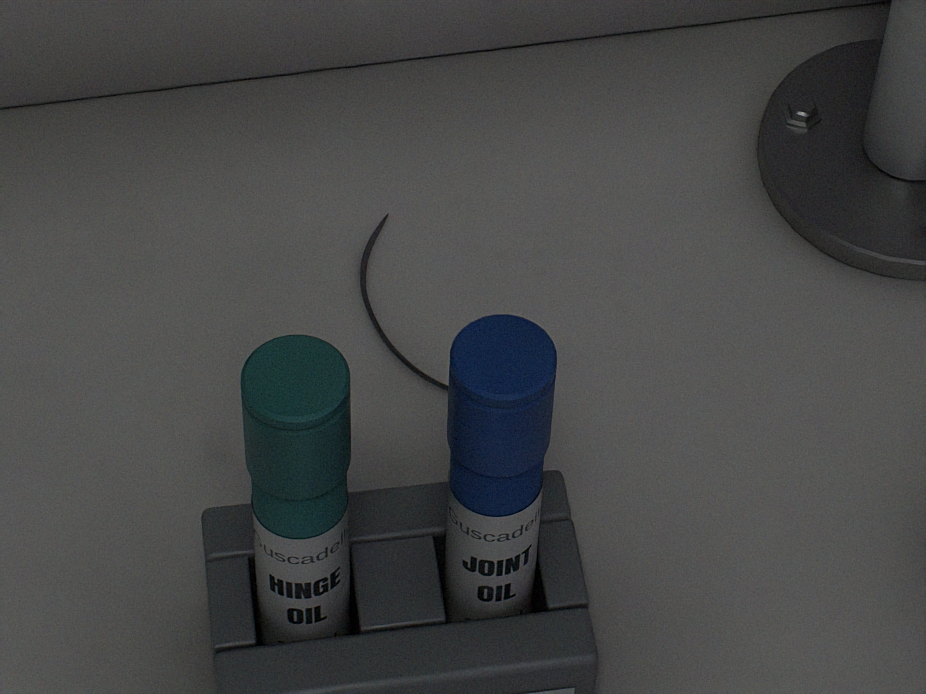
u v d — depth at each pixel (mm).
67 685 578
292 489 506
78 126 684
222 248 661
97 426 623
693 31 722
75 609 591
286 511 514
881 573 612
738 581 608
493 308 655
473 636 550
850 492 626
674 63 714
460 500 529
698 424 636
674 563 610
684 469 627
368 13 688
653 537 614
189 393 632
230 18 678
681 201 682
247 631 547
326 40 693
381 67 705
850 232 668
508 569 544
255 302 651
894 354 654
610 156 690
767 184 684
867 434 637
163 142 683
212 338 643
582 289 661
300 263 660
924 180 682
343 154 684
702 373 646
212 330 644
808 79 702
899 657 597
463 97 700
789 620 602
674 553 611
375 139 688
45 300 647
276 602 541
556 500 573
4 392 628
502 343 503
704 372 646
